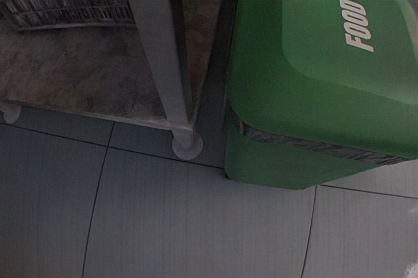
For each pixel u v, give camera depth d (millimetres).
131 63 558
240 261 660
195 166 725
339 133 241
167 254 664
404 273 630
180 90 393
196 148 732
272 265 656
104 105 533
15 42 587
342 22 261
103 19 557
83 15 543
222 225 685
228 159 529
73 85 546
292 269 652
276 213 692
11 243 654
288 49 248
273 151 351
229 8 867
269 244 671
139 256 661
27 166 720
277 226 683
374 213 686
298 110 240
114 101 535
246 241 673
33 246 656
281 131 251
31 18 544
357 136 240
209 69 801
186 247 669
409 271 630
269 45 252
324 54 248
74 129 752
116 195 703
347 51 250
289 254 663
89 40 578
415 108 235
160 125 529
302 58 246
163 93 413
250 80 247
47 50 574
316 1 268
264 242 672
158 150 736
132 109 530
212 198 703
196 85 543
